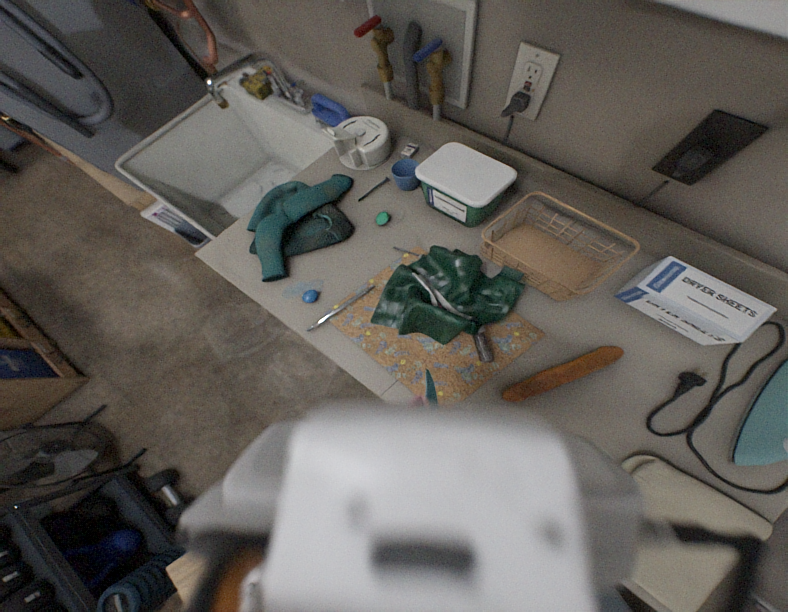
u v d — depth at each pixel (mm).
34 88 950
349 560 58
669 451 498
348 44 638
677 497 465
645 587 446
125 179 1299
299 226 689
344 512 59
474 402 552
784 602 632
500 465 60
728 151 393
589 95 440
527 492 59
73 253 1912
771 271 471
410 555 56
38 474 1285
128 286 1798
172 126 912
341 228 637
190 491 1443
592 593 815
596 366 519
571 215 624
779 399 468
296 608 57
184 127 936
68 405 1634
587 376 542
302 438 66
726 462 485
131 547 1216
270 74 802
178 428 1532
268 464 141
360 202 696
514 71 471
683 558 452
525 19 406
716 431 498
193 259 1797
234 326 1649
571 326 569
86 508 1252
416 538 57
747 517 446
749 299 479
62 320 1786
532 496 59
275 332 1613
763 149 374
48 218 2016
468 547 56
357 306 623
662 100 392
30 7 839
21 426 1347
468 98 571
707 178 441
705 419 493
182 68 1152
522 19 409
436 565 55
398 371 578
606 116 451
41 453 1259
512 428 66
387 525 59
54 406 1638
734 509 449
